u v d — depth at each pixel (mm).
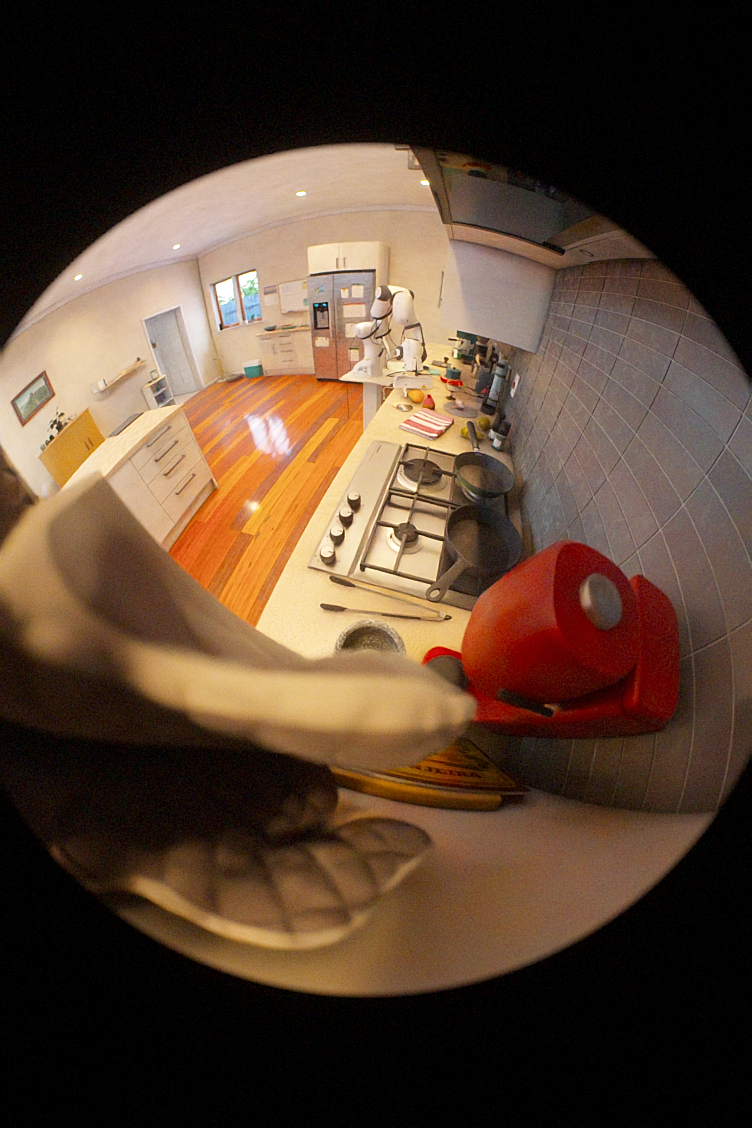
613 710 120
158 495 1461
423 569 632
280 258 1873
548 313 455
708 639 88
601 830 75
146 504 1375
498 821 146
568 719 171
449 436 960
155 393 2703
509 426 817
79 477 1016
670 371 103
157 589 74
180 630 68
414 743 53
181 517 1808
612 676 112
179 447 1499
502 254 328
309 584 615
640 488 227
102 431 2159
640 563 223
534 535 610
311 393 3146
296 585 613
